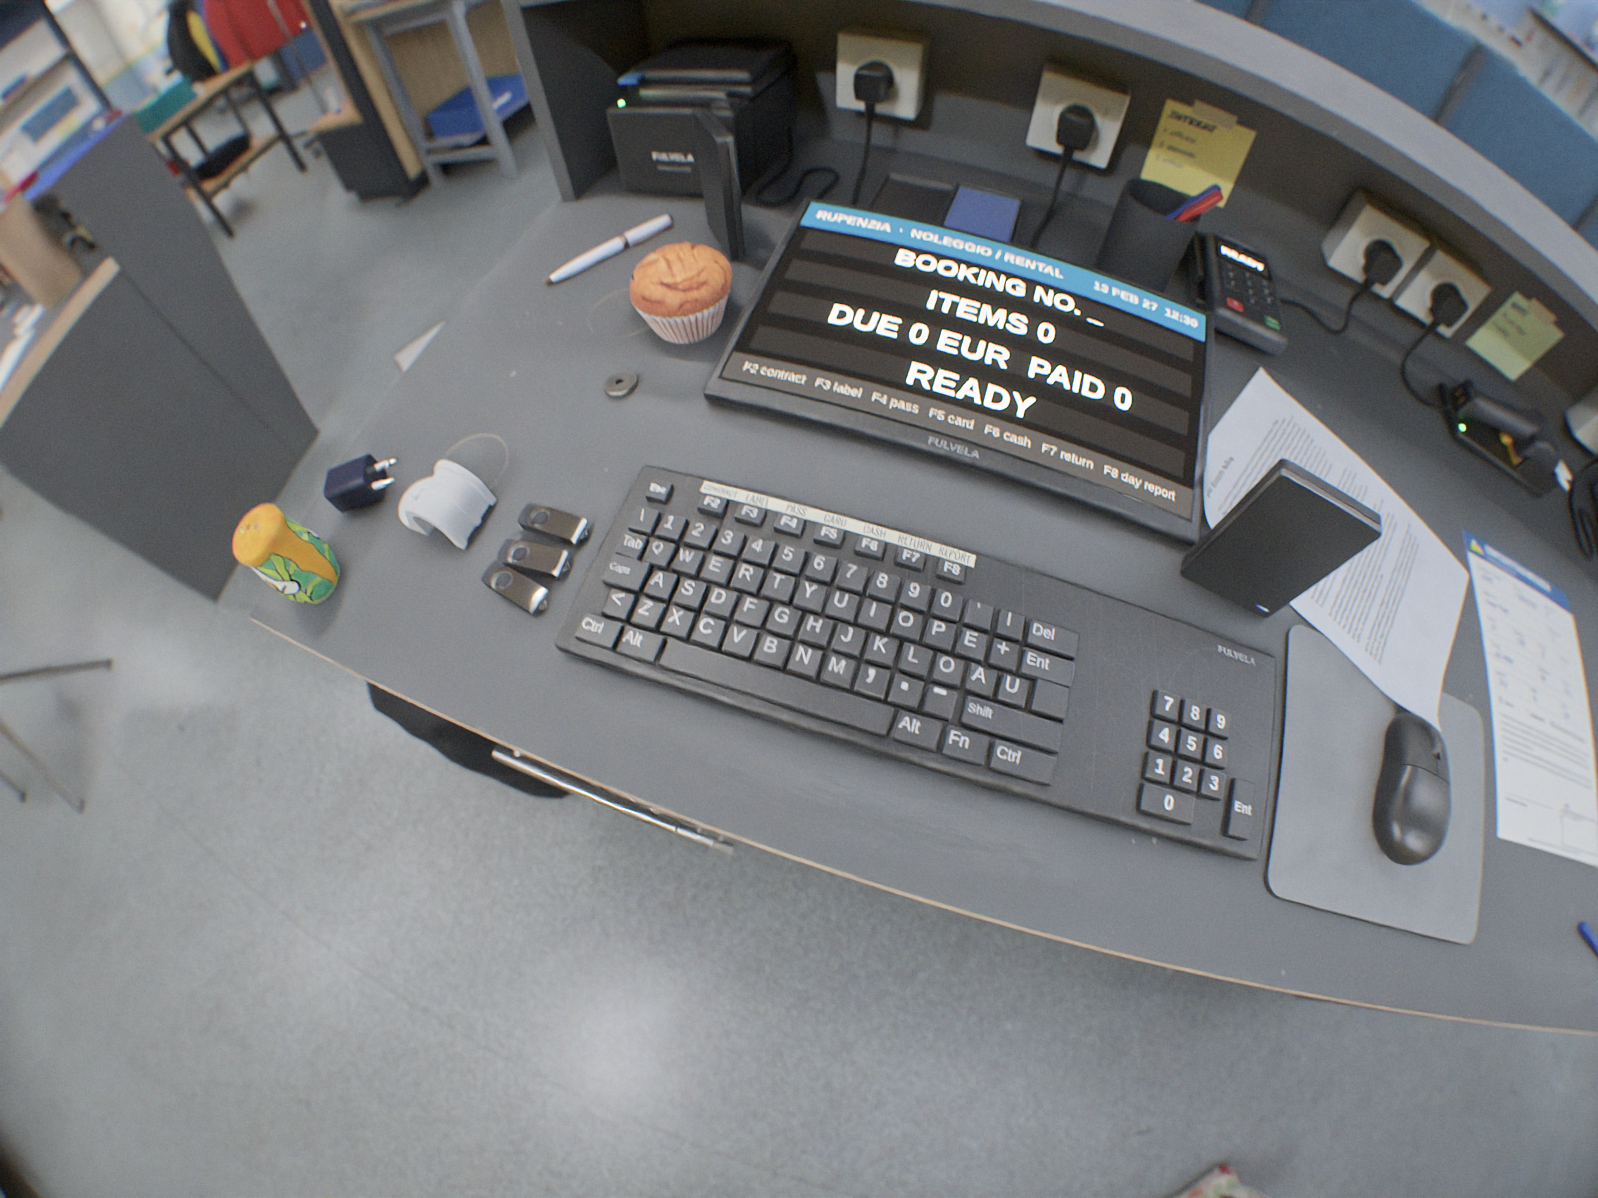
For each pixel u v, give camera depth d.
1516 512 0.417
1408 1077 0.928
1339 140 0.252
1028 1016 1.048
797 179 0.534
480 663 0.360
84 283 0.661
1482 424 0.440
